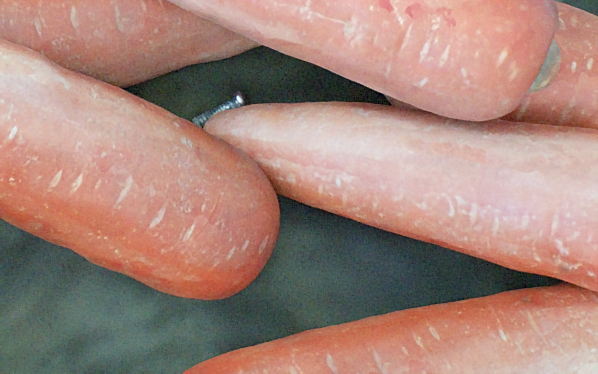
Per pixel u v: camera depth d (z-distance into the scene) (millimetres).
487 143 353
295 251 390
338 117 369
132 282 387
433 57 332
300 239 391
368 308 386
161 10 371
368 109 370
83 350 381
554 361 350
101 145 336
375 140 362
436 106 341
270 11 339
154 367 380
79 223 341
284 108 379
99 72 372
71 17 366
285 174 373
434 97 338
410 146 359
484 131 356
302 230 391
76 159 334
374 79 341
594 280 348
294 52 347
